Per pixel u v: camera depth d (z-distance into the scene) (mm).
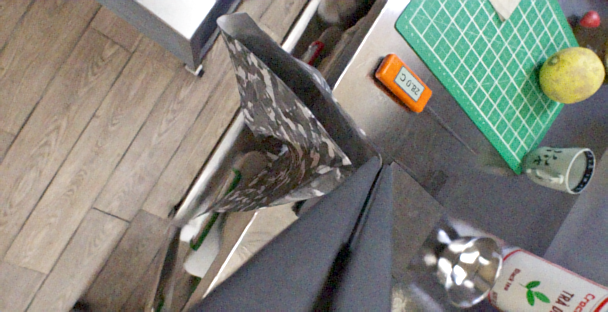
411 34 356
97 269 1000
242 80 241
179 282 1122
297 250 73
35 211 900
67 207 929
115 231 996
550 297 431
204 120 1031
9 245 892
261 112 233
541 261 485
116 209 983
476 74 409
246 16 254
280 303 59
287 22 1067
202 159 1056
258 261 65
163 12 411
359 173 122
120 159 957
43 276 944
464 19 381
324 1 872
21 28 800
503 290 488
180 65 966
